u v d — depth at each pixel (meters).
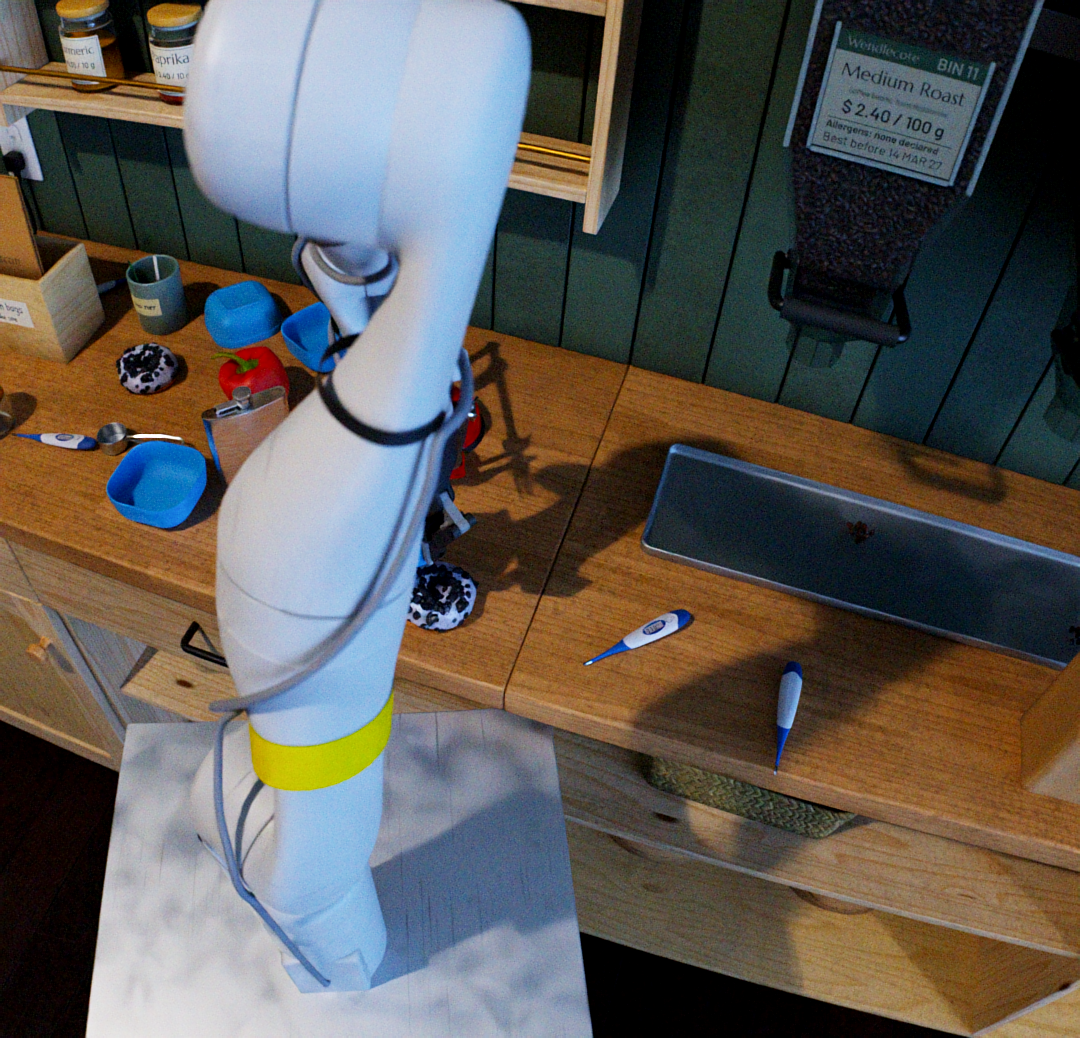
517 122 0.289
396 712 1.058
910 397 1.114
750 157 0.961
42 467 1.035
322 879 0.512
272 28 0.253
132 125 1.165
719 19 0.864
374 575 0.382
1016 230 0.918
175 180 1.214
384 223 0.288
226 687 1.433
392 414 0.334
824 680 0.918
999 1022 1.308
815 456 1.133
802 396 1.167
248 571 0.376
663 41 0.898
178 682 1.431
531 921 0.792
